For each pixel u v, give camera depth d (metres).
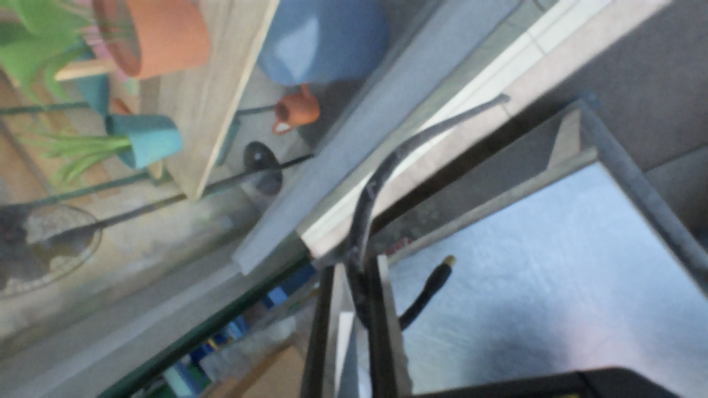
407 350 0.368
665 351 0.207
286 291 1.612
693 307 0.188
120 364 1.046
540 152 0.699
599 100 0.750
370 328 0.078
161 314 1.142
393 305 0.083
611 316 0.217
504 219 0.233
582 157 0.206
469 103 0.926
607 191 0.189
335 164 0.805
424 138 0.137
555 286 0.231
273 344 0.610
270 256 1.562
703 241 0.747
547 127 0.671
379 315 0.081
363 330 0.405
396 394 0.060
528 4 0.559
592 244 0.205
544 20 0.751
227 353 0.828
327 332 0.079
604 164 0.188
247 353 0.729
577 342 0.240
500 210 0.232
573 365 0.250
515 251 0.238
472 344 0.303
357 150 0.743
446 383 0.351
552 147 0.681
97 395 0.981
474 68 0.749
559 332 0.245
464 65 0.650
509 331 0.272
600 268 0.209
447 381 0.348
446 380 0.349
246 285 1.423
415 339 0.351
